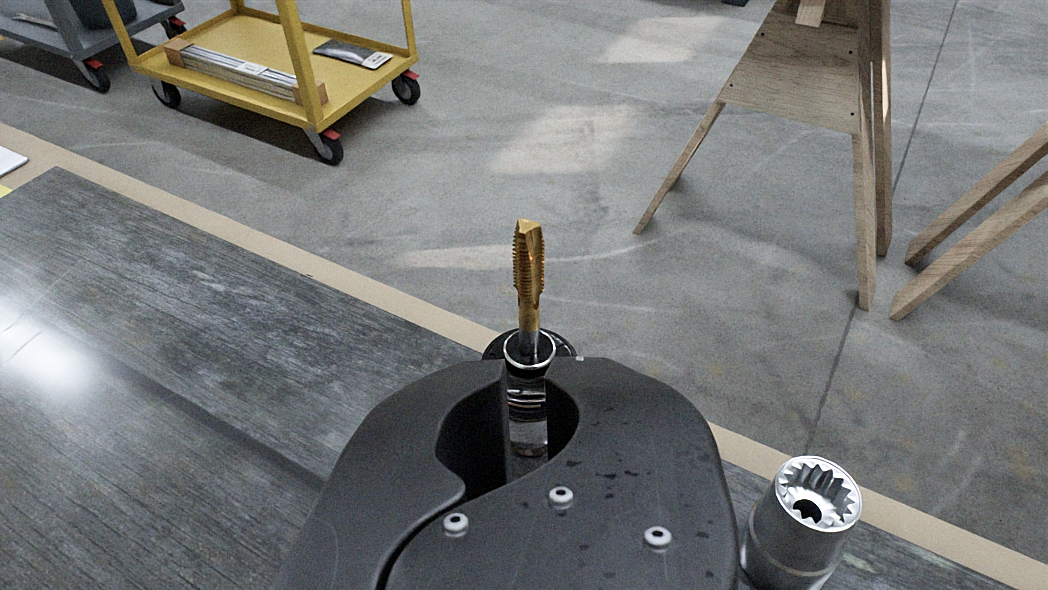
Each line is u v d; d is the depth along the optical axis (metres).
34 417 0.297
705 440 0.122
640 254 1.690
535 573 0.092
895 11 2.575
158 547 0.254
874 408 1.360
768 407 1.369
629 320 1.540
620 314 1.554
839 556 0.223
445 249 1.723
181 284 0.352
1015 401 1.362
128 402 0.301
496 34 2.538
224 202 1.883
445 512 0.108
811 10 1.149
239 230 0.385
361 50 2.156
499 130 2.092
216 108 2.230
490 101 2.210
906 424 1.333
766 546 0.224
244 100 1.950
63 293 0.350
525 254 0.205
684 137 2.037
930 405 1.361
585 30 2.540
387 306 0.341
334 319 0.332
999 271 1.613
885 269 1.629
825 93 1.275
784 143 2.000
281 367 0.312
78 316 0.338
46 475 0.277
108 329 0.331
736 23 2.544
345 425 0.289
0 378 0.312
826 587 0.237
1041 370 1.412
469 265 1.680
